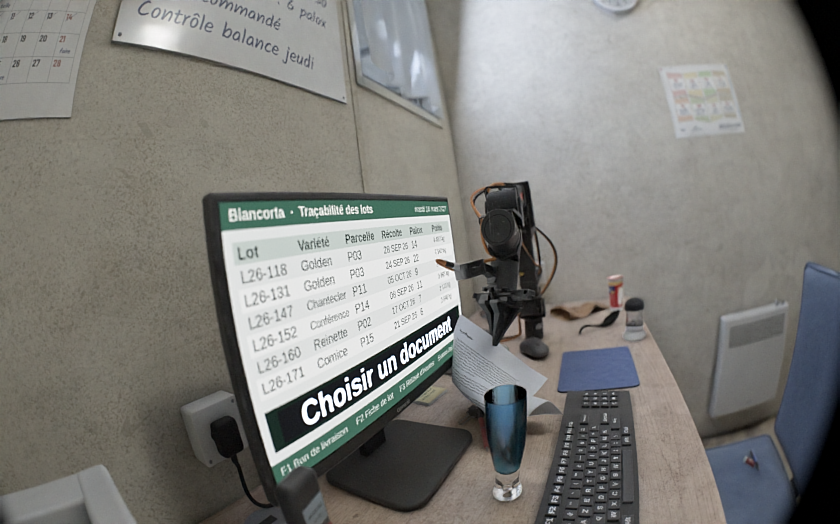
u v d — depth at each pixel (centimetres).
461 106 149.0
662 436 36.7
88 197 30.6
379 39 90.5
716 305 96.0
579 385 62.7
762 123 72.0
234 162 53.2
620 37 106.4
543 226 136.4
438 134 137.8
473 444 53.3
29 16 15.7
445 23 147.1
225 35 50.0
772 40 54.2
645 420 42.8
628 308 76.3
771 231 75.9
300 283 37.0
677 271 106.4
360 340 44.3
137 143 37.3
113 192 34.1
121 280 34.6
